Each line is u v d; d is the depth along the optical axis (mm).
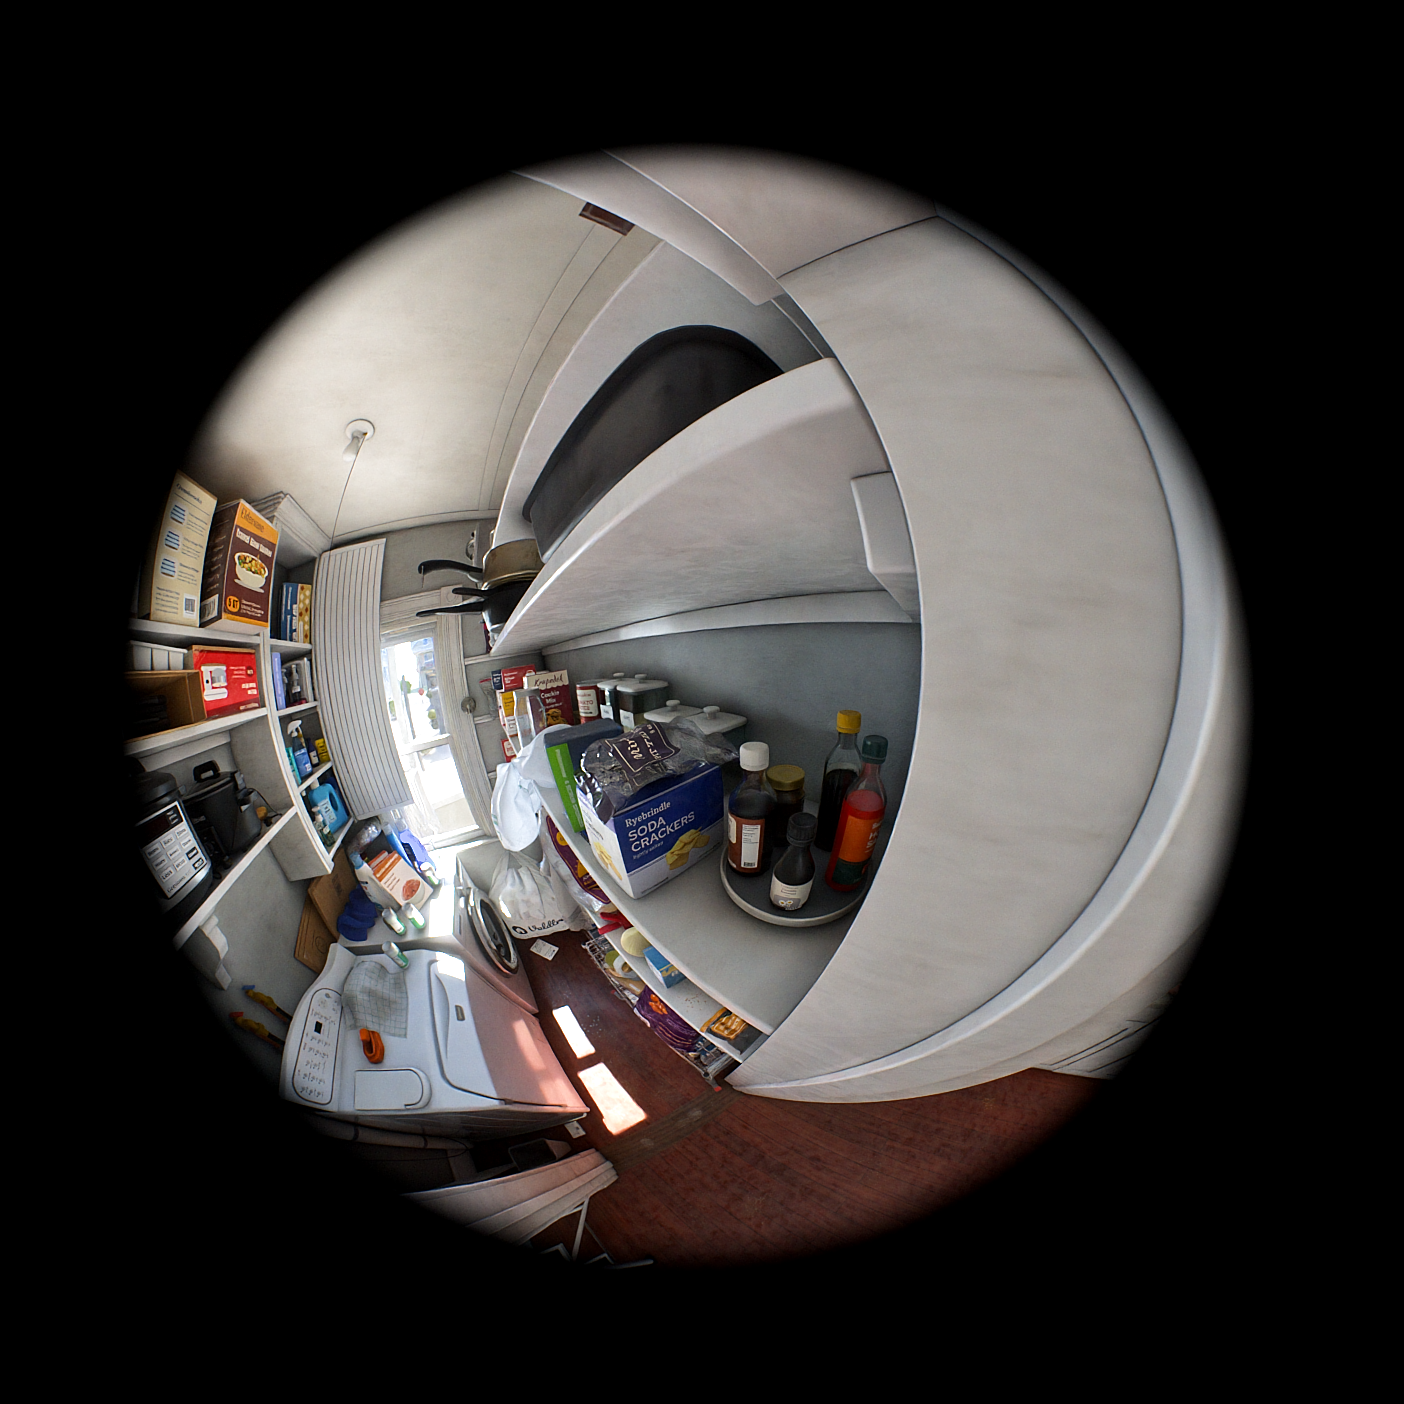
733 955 184
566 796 363
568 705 919
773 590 328
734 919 228
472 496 828
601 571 196
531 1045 433
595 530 127
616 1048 655
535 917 1196
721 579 264
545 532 181
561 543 175
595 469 112
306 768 349
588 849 349
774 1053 102
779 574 241
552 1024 731
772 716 464
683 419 71
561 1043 612
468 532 1039
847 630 337
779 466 69
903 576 71
